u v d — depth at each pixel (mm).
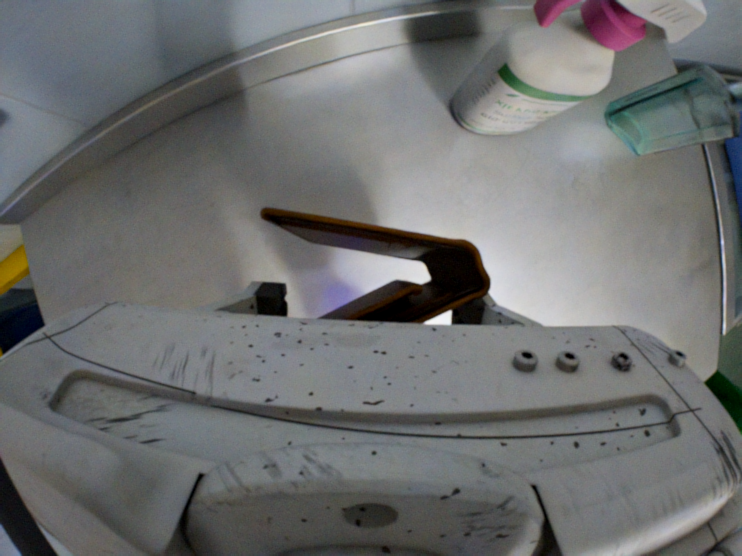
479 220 302
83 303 283
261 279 295
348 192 291
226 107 272
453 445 56
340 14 218
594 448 52
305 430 59
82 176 265
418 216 298
